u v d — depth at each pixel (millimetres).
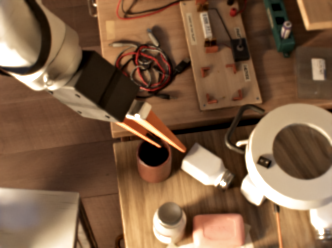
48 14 640
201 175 1172
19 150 2108
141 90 1289
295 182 850
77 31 2321
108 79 686
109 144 2117
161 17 1374
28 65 633
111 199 2031
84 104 700
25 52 621
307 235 1156
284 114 896
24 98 2196
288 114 896
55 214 1160
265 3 1377
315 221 1131
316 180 851
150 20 1371
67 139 2126
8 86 2218
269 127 887
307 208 857
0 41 607
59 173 2071
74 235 1144
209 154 1178
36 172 2072
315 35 1354
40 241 1137
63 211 1163
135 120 738
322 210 1128
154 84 1294
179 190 1196
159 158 1219
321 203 851
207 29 1329
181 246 1147
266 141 878
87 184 2054
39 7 629
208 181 1174
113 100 693
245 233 1157
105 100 685
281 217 1172
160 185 1201
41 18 618
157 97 1286
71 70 666
